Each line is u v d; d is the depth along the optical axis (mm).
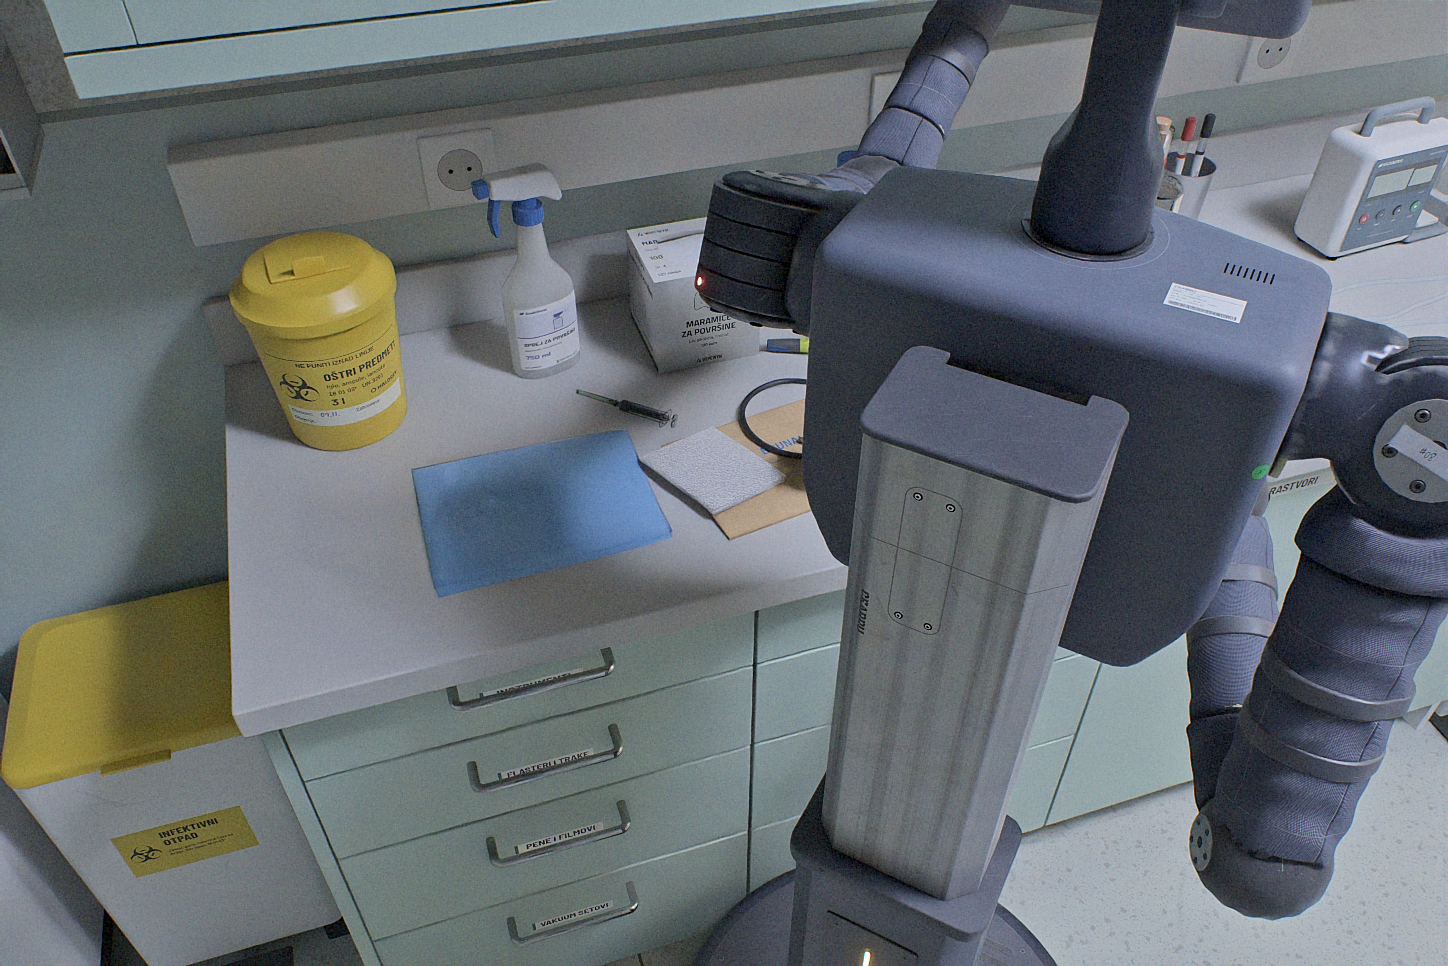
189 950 1709
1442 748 2082
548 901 1508
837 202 812
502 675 1190
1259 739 783
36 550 1526
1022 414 638
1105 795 1832
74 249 1288
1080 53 1480
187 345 1405
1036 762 1686
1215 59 1554
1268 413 625
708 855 1561
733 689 1333
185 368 1424
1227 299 657
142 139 1235
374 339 1228
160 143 1243
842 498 823
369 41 930
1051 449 616
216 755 1453
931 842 842
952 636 697
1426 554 683
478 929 1498
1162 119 1403
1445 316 1501
